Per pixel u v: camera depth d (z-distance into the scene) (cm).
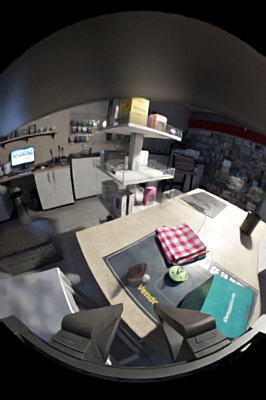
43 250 72.9
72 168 168.0
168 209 48.8
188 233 33.2
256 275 16.5
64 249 104.6
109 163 64.2
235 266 22.0
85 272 87.8
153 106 256.5
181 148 319.5
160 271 22.5
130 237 31.6
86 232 30.3
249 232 33.5
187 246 28.6
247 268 20.1
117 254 25.6
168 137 59.8
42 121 120.3
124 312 13.2
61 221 144.5
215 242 31.9
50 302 8.8
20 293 6.4
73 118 157.7
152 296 16.8
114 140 232.9
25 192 147.0
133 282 19.4
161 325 5.2
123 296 16.3
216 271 21.6
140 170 74.9
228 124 266.8
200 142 377.4
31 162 130.4
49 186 141.9
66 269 83.7
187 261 24.8
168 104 282.5
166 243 29.5
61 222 142.6
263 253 20.8
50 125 135.7
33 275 11.6
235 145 268.6
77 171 175.6
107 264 22.5
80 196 199.4
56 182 148.2
